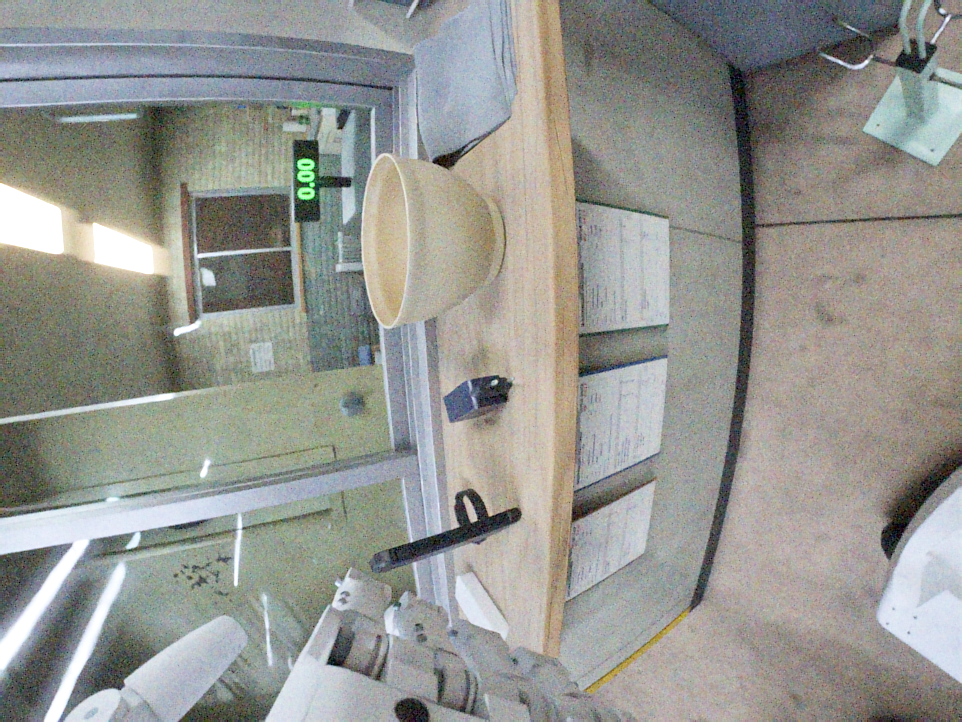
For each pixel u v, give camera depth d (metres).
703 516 1.064
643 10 0.631
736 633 1.103
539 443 0.346
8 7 0.198
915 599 0.437
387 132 0.502
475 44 0.327
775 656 0.960
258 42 0.338
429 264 0.288
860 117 0.642
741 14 0.617
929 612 0.410
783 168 0.850
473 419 0.457
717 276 0.876
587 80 0.582
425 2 0.395
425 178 0.282
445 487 0.565
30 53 0.229
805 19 0.581
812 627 0.860
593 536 0.735
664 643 1.411
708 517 1.088
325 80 0.442
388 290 0.407
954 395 0.566
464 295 0.341
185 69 0.341
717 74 0.799
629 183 0.665
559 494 0.345
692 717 1.254
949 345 0.568
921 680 0.577
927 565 0.446
